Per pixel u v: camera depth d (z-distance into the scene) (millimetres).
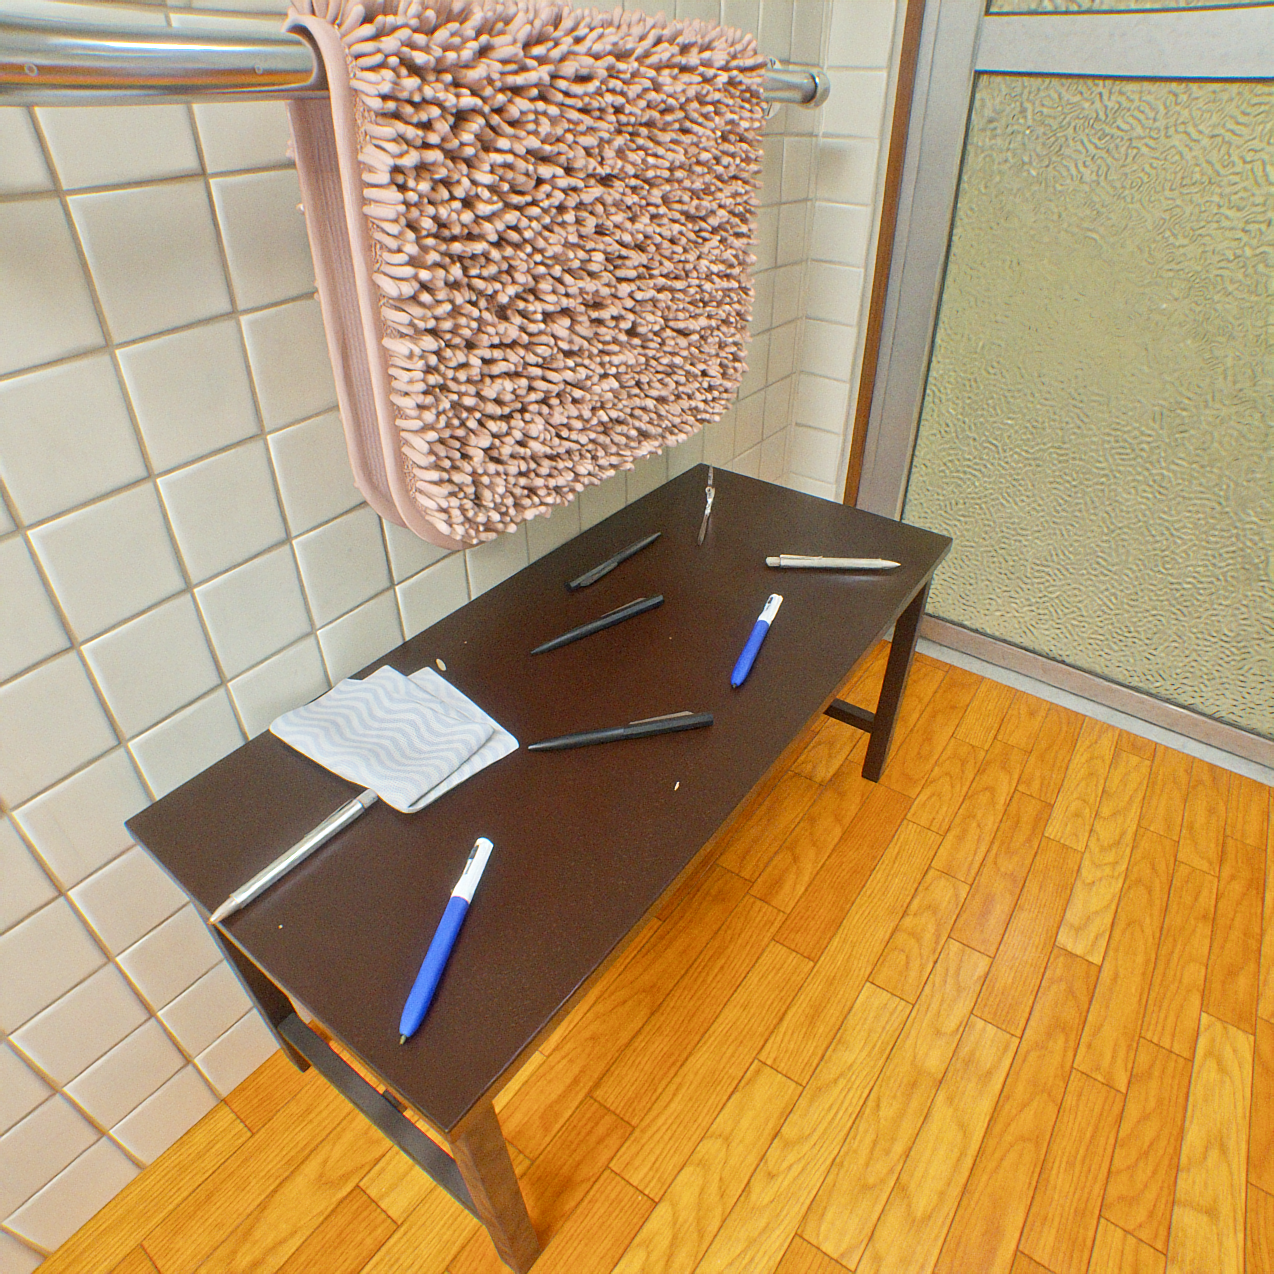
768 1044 754
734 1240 607
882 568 791
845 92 927
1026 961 821
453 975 431
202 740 555
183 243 423
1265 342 829
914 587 770
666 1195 638
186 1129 660
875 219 998
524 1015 413
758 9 775
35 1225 559
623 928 459
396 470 522
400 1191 634
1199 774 1049
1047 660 1183
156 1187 624
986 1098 701
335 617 625
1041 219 908
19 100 297
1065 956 824
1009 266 957
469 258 506
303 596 592
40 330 380
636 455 722
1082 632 1136
